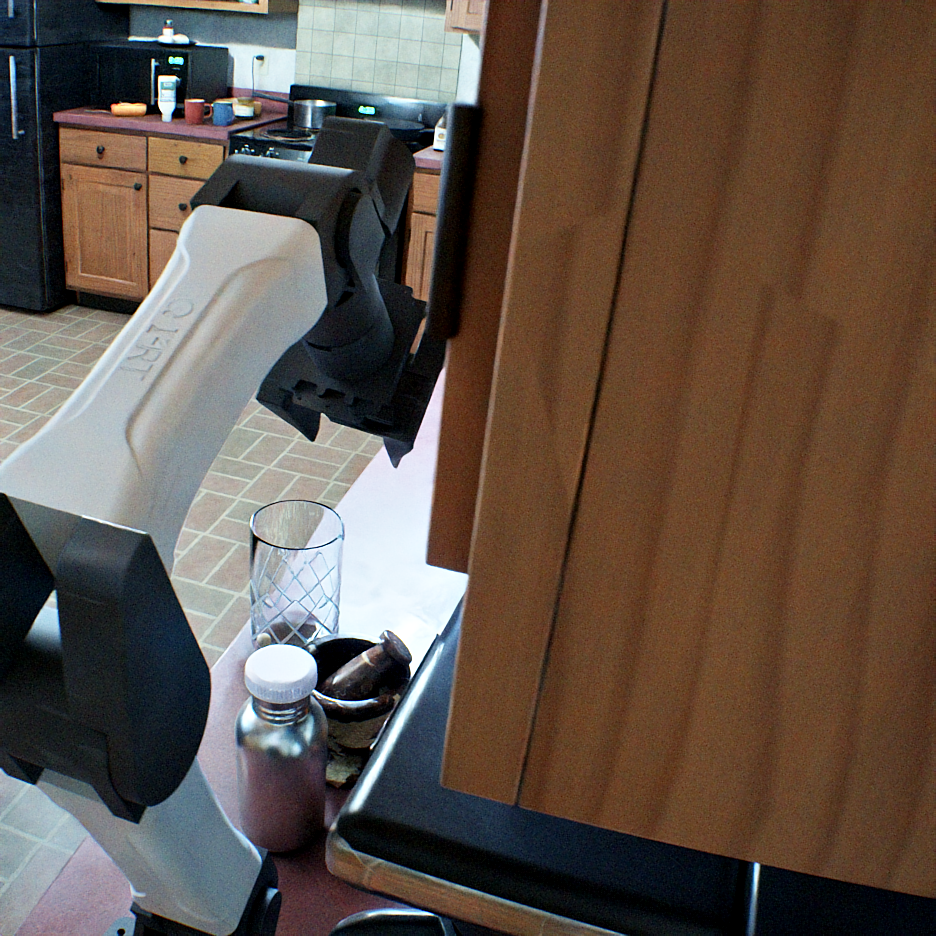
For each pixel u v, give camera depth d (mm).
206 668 374
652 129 145
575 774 209
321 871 720
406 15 3873
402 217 3663
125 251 4010
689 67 140
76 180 3919
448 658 442
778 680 185
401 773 374
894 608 172
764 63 137
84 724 323
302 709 678
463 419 225
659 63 141
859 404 157
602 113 146
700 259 153
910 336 149
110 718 318
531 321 165
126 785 331
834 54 134
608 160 149
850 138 138
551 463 176
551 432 173
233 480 3042
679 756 199
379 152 525
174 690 348
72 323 4090
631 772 204
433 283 207
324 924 677
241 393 404
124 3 3809
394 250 3683
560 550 184
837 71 135
